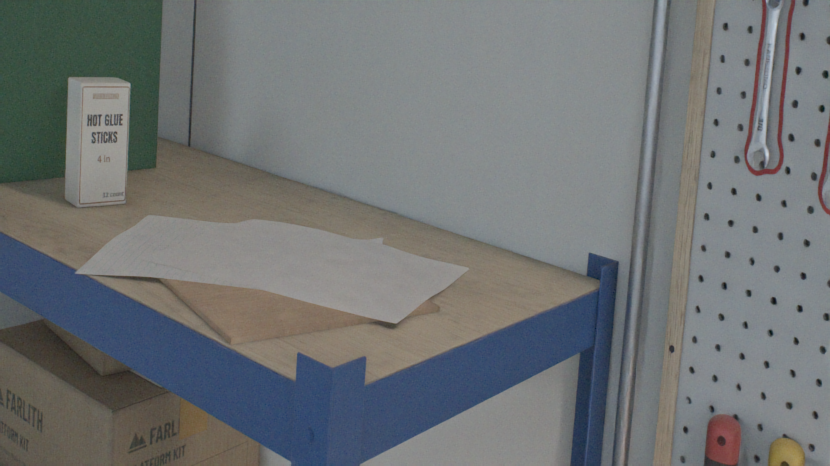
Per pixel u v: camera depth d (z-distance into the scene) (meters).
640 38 1.036
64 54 1.212
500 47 1.149
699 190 0.974
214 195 1.229
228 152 1.467
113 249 0.959
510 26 1.139
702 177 0.971
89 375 1.277
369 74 1.282
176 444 1.282
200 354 0.789
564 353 0.984
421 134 1.230
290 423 0.725
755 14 0.932
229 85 1.460
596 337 1.033
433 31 1.212
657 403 1.040
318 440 0.702
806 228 0.909
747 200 0.943
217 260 0.958
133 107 1.299
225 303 0.848
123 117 1.126
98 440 1.211
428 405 0.799
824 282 0.901
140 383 1.271
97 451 1.213
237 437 1.373
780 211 0.924
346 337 0.817
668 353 0.997
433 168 1.220
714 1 0.953
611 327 1.059
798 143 0.911
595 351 1.035
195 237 1.024
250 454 1.399
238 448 1.377
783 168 0.920
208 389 0.785
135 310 0.844
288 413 0.726
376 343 0.812
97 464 1.215
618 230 1.061
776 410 0.933
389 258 1.035
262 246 1.020
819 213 0.901
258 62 1.417
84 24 1.228
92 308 0.886
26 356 1.313
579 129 1.087
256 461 1.411
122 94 1.122
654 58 0.995
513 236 1.148
